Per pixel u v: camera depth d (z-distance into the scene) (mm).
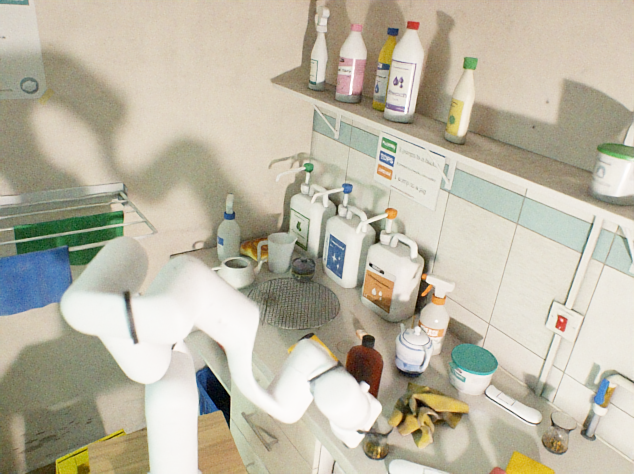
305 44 1959
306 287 1781
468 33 1457
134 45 1609
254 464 1723
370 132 1847
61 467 1456
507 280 1489
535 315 1435
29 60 1462
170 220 1923
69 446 2061
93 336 1928
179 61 1709
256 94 1922
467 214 1563
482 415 1372
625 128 1169
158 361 928
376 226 1914
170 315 737
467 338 1651
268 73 1917
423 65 1609
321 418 1304
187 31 1686
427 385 1457
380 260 1680
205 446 1236
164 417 960
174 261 807
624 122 1169
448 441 1280
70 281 1422
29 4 1411
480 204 1518
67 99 1559
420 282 1778
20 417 1886
